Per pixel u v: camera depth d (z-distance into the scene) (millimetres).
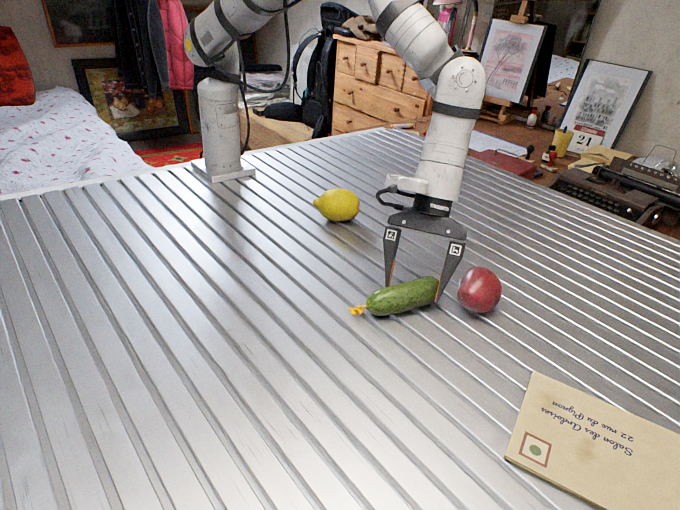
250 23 826
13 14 2929
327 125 3012
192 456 511
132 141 3648
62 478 466
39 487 457
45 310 673
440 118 657
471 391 611
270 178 1162
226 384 601
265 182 1125
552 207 1145
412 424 558
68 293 712
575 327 745
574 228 1053
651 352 711
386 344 673
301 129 3075
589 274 888
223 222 939
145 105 3650
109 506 447
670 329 762
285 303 734
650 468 524
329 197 940
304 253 865
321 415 558
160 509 448
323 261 855
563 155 1883
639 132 1960
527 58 2124
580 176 1437
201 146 3674
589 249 981
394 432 546
